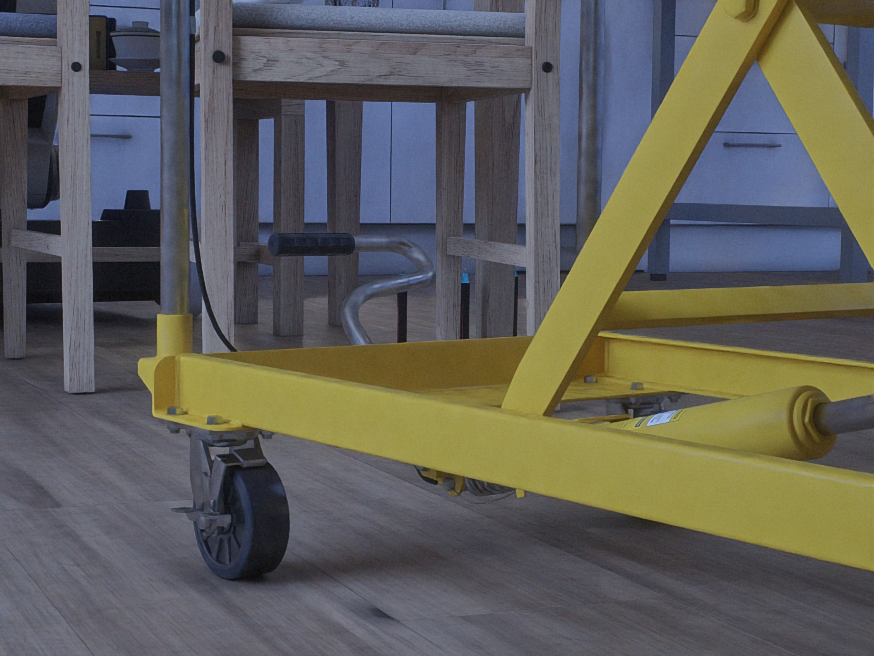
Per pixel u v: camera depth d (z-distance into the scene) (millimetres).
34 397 2175
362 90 2462
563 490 913
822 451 1043
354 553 1288
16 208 2598
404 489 1558
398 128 5029
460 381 1400
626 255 893
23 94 2470
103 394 2213
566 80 5224
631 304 948
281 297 3064
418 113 5050
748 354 1360
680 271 5503
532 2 2081
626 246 893
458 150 2497
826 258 5711
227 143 1987
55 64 2195
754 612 1126
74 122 2198
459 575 1221
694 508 836
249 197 3306
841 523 764
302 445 1809
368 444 1056
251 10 2033
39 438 1835
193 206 1281
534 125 2079
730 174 5470
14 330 2613
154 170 4765
